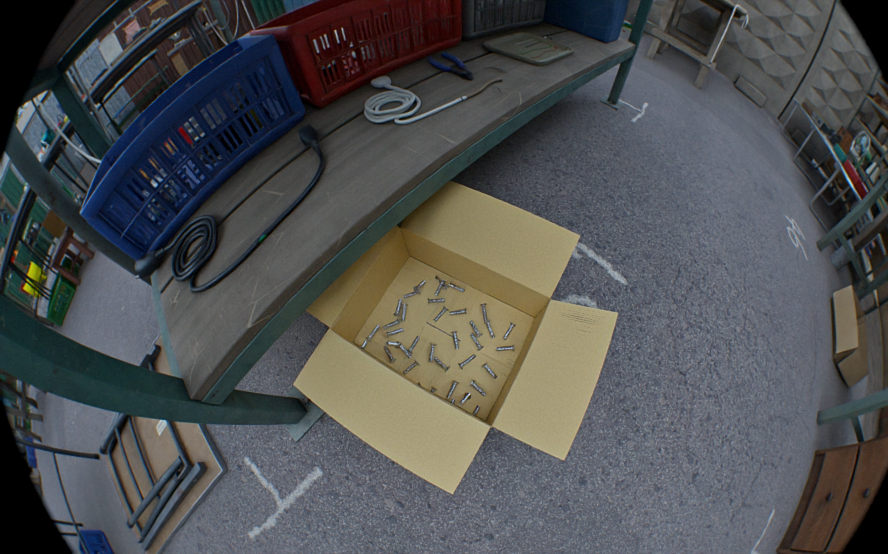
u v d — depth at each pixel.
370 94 0.418
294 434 0.441
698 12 1.205
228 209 0.312
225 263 0.272
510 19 0.561
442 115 0.374
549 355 0.389
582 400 0.324
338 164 0.333
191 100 0.211
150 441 0.367
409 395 0.383
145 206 0.231
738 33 1.022
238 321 0.240
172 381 0.190
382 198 0.302
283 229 0.289
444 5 0.446
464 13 0.465
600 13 0.522
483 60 0.475
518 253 0.450
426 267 0.598
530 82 0.427
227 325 0.238
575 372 0.353
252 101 0.296
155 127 0.185
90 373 0.078
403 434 0.357
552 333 0.408
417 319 0.548
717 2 0.652
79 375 0.064
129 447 0.336
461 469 0.334
